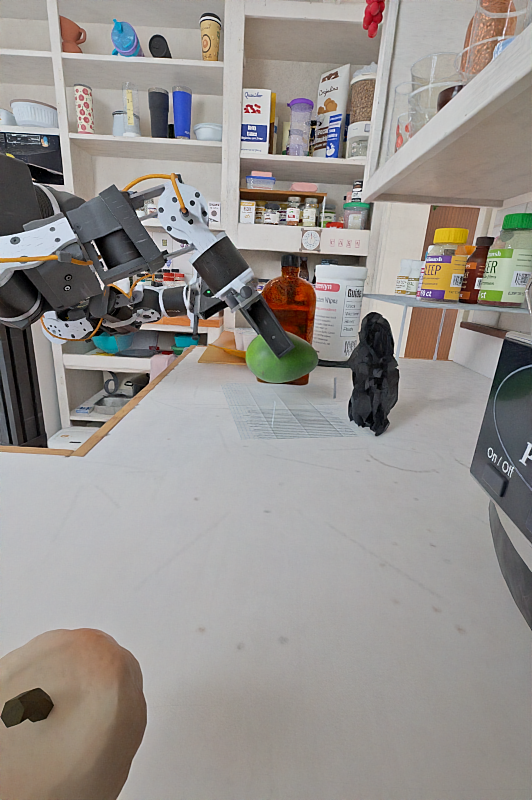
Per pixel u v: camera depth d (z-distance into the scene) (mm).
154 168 1999
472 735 163
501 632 213
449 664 193
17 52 1621
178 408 529
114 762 90
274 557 259
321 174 1832
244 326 2254
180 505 311
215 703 169
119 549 258
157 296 767
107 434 434
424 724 166
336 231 1724
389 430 493
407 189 783
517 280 581
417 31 740
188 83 1785
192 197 420
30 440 682
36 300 432
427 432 494
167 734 157
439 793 144
